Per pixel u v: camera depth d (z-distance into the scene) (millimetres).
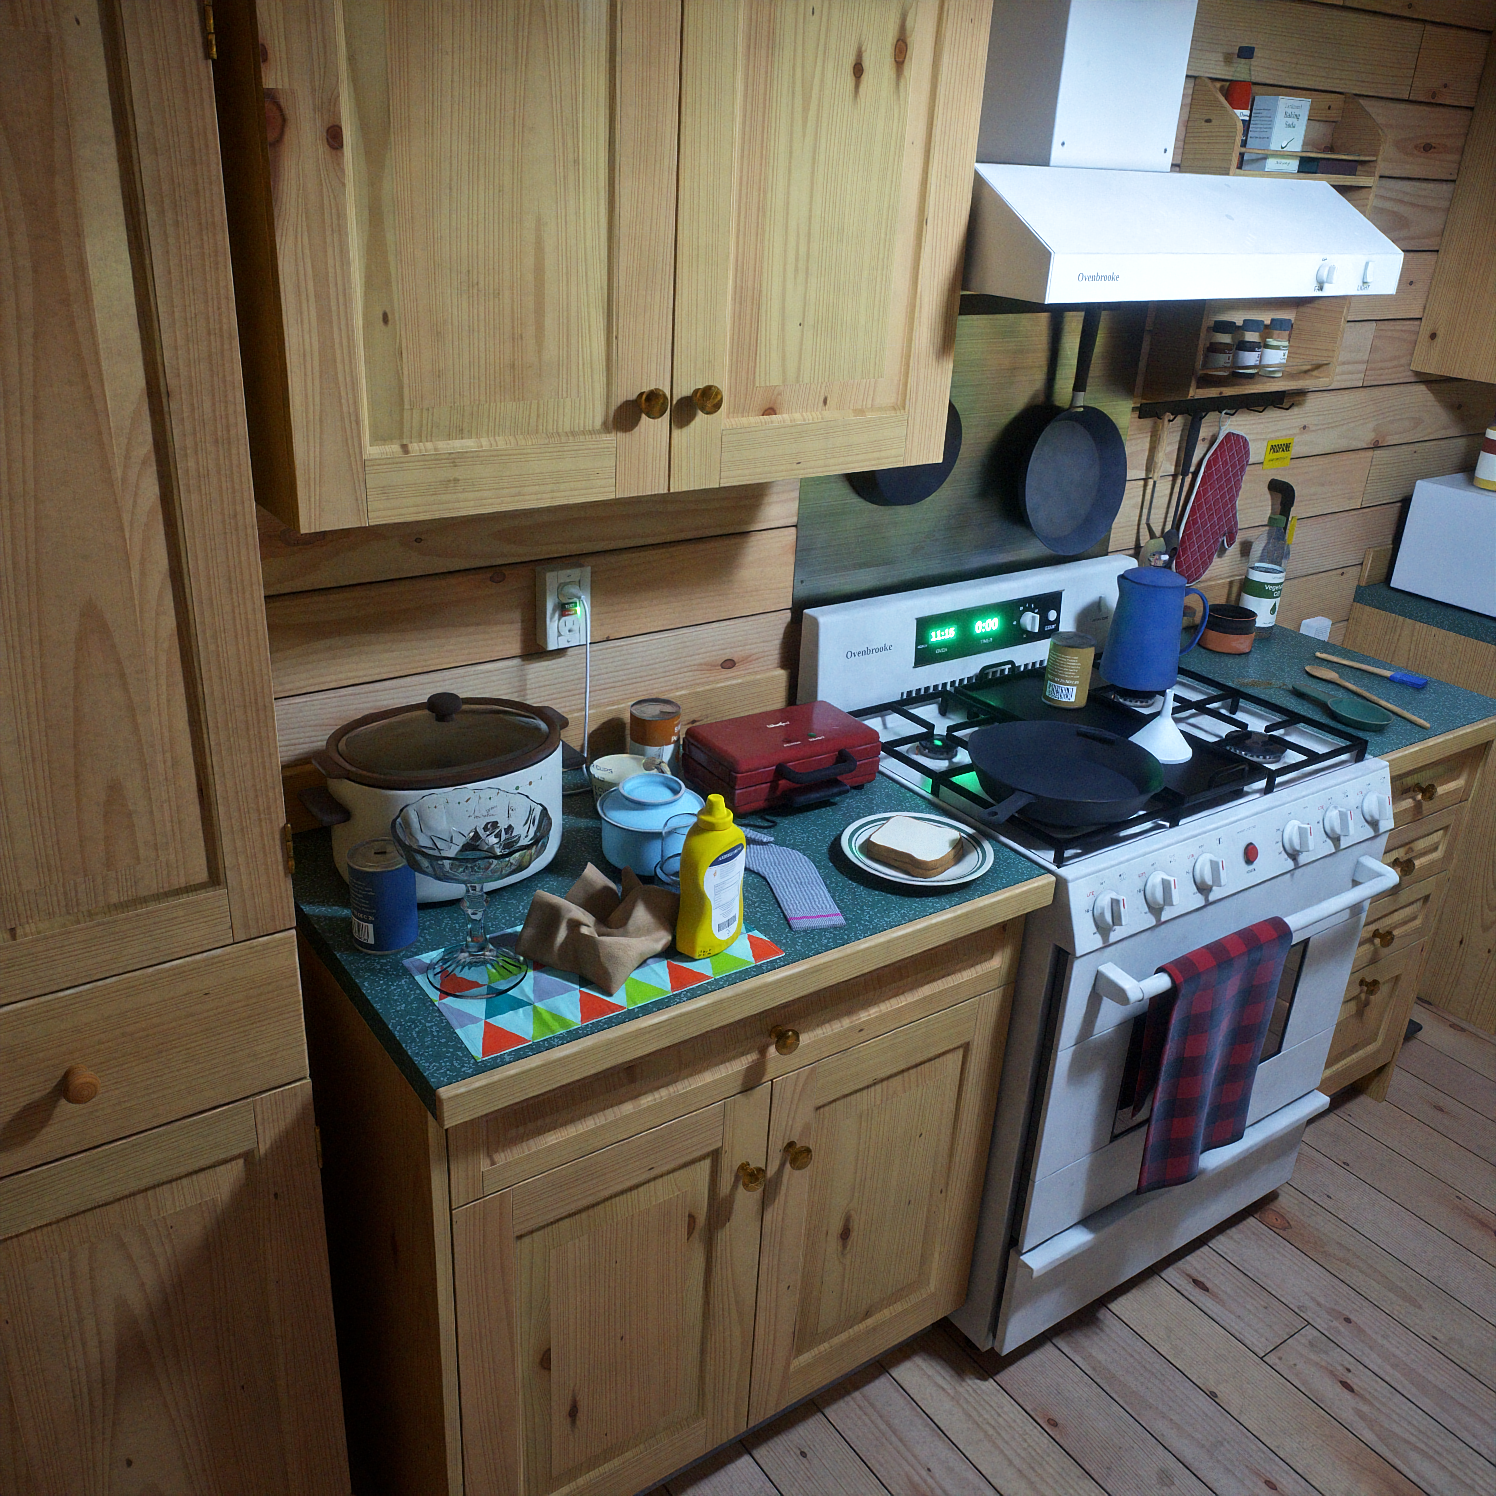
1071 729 2059
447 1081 1345
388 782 1556
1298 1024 2278
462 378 1382
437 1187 1412
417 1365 1597
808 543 2144
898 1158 1889
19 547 1087
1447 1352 2247
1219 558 2801
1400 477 3091
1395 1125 2779
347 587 1736
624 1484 1794
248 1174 1440
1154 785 1904
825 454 1689
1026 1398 2121
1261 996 1992
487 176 1322
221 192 1077
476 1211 1459
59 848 1193
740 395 1590
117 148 1032
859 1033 1734
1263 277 1844
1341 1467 2036
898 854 1760
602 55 1351
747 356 1575
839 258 1596
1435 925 2670
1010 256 1658
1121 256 1673
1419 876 2547
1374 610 3124
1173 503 2646
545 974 1522
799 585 2165
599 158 1387
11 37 964
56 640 1128
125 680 1173
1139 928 1865
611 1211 1591
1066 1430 2071
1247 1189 2414
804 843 1842
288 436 1313
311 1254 1518
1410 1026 3030
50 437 1071
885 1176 1887
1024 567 2459
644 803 1688
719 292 1518
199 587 1179
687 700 2096
